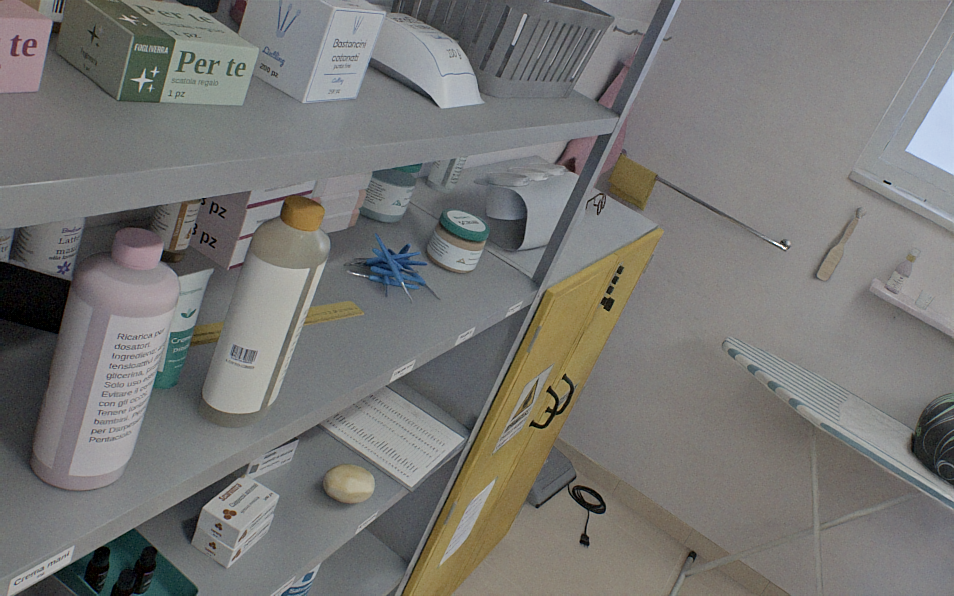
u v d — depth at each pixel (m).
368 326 1.214
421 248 1.526
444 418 1.726
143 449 0.834
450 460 1.765
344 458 1.493
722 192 2.955
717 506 3.163
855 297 2.831
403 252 1.363
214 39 0.699
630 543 3.105
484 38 1.158
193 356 0.992
